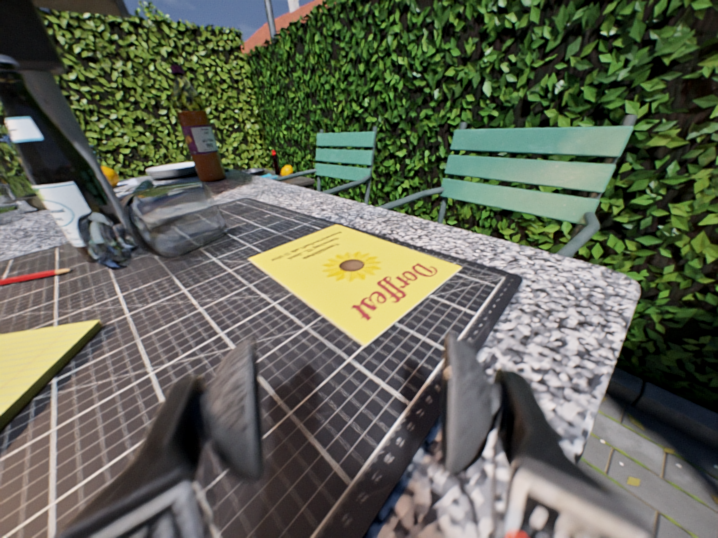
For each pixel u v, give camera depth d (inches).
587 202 23.78
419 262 11.18
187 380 2.93
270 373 6.79
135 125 72.70
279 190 26.42
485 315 8.13
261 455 3.30
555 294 8.94
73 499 4.68
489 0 32.33
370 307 8.75
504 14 31.93
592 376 6.18
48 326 9.21
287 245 13.75
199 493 4.63
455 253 12.04
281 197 23.78
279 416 5.77
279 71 73.99
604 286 9.13
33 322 9.49
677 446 28.93
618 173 29.67
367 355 7.09
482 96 37.16
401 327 7.93
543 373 6.35
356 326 8.00
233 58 81.88
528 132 26.70
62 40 59.45
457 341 3.09
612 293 8.77
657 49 24.25
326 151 53.63
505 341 7.30
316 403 5.98
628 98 27.05
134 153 74.55
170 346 7.92
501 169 29.21
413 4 39.37
